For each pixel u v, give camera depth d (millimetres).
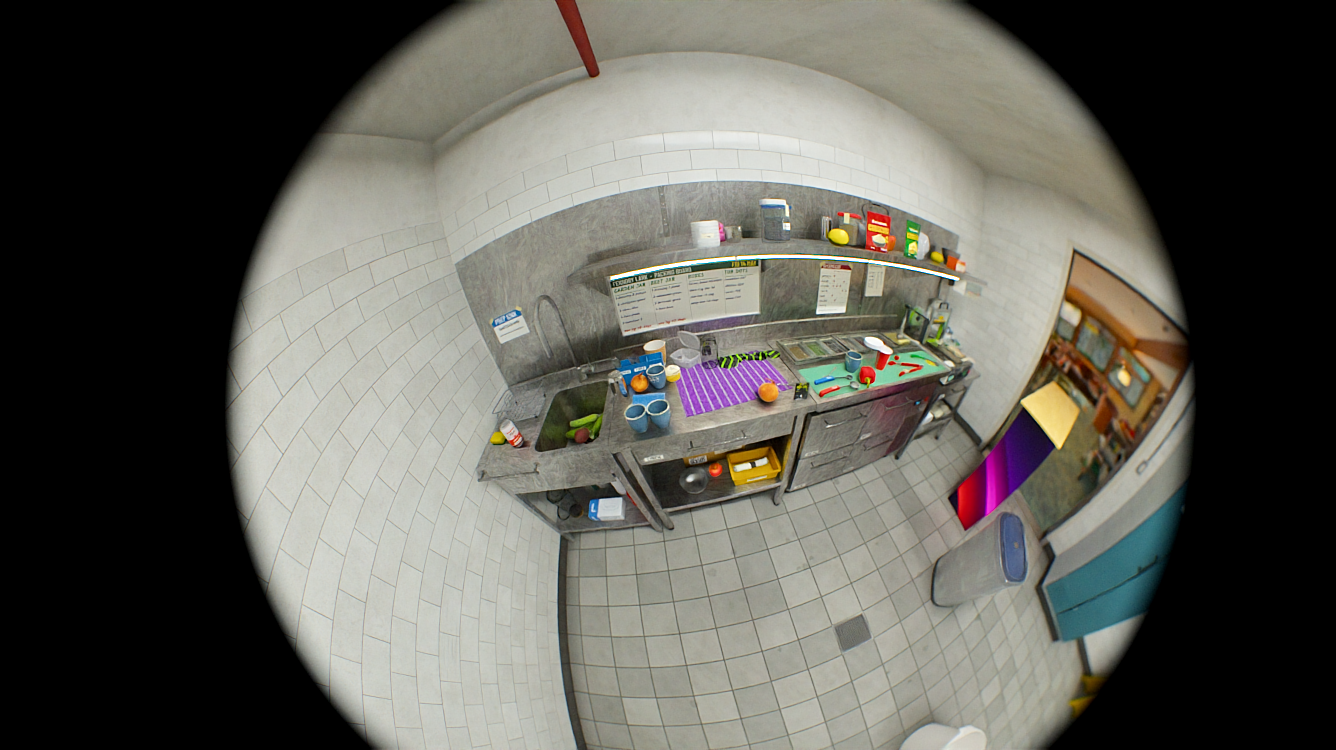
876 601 921
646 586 1177
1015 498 982
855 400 946
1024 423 625
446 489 567
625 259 688
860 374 964
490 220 588
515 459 803
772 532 1390
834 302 1228
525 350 1043
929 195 763
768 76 367
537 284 863
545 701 386
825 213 888
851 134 573
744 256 753
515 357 1048
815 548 1266
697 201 802
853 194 818
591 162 586
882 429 1227
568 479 915
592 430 1130
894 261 768
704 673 768
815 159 695
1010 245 657
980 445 1470
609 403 1015
